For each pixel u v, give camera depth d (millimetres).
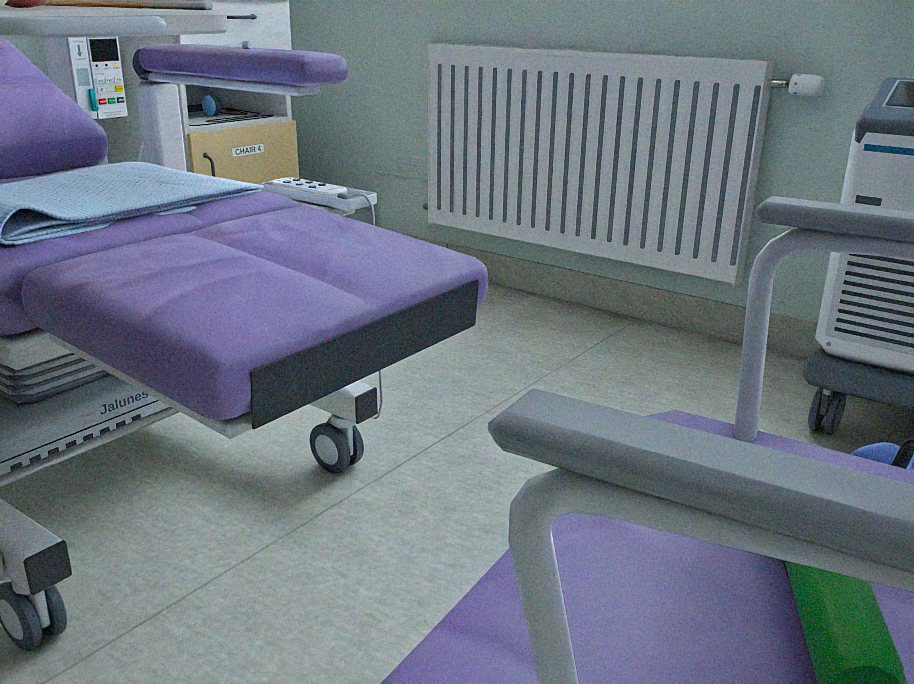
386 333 1027
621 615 594
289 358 903
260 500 1527
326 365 955
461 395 1943
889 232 720
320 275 1066
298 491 1556
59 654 1164
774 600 618
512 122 2406
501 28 2428
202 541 1410
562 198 2391
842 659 490
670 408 1895
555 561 420
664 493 334
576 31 2293
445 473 1622
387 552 1389
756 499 317
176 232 1234
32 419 1331
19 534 1100
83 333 961
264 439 1738
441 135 2580
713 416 1862
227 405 859
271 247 1136
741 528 333
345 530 1444
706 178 2123
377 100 2786
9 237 1087
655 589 624
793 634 584
